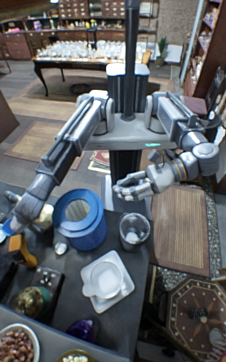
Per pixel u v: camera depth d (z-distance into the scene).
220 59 1.956
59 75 4.150
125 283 0.579
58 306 0.540
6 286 0.561
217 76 2.015
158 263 1.386
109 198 1.527
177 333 0.706
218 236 1.526
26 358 0.224
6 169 2.116
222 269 1.234
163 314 1.035
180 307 0.775
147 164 2.120
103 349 0.250
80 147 0.606
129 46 0.634
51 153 0.490
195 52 2.907
